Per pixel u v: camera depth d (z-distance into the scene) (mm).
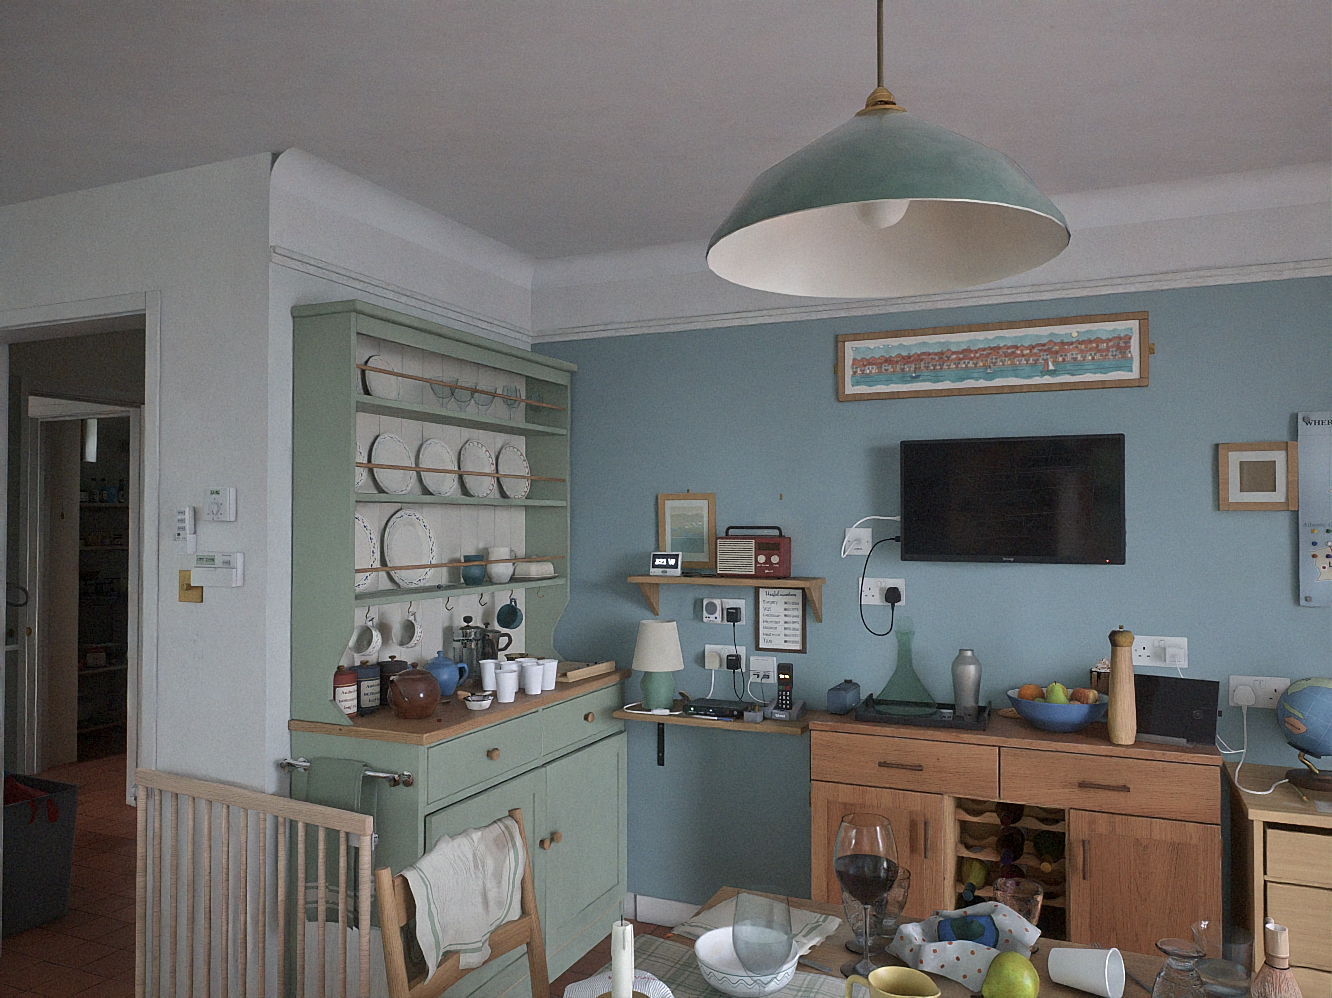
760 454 3309
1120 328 2855
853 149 824
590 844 3179
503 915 1689
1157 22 1873
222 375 2584
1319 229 2668
